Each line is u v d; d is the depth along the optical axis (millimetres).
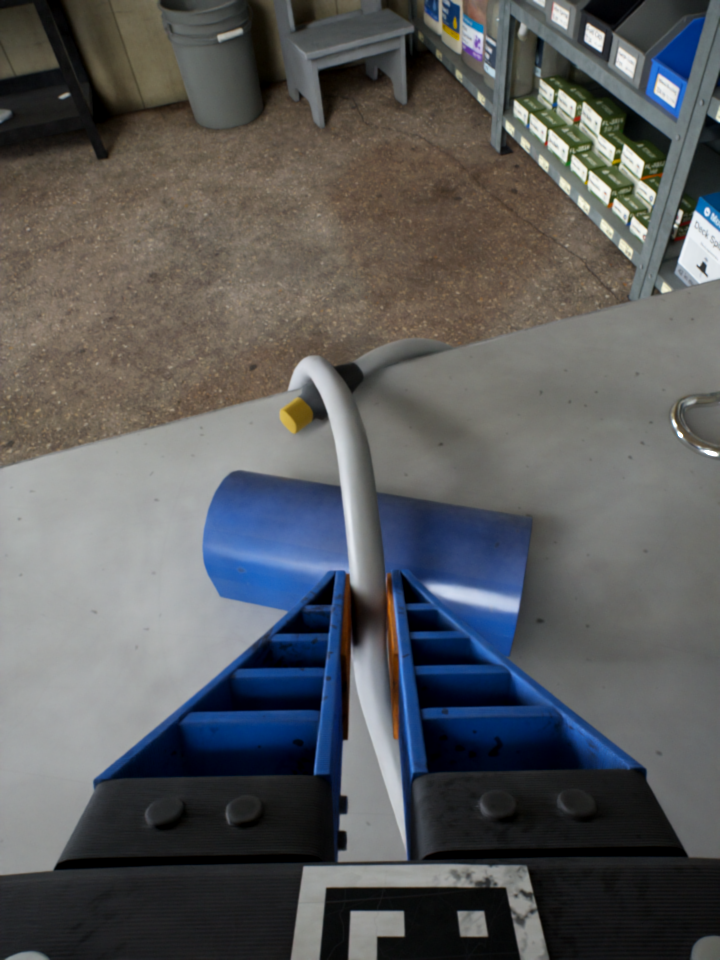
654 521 205
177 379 1611
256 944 55
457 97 2429
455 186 2053
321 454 233
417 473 224
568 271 1749
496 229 1893
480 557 167
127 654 192
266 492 185
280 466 231
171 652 191
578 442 227
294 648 119
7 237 2078
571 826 75
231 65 2269
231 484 188
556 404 238
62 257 1983
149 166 2291
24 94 2406
